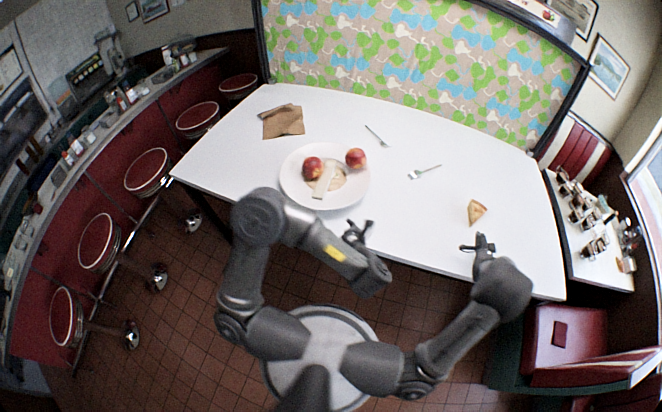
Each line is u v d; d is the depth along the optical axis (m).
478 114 0.912
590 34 0.399
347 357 0.305
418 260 0.580
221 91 1.547
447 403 0.808
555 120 0.662
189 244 1.433
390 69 0.935
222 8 1.278
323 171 0.722
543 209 0.681
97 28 1.151
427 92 0.953
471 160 0.833
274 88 1.170
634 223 0.479
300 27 0.889
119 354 0.833
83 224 0.869
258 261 0.331
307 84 1.171
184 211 1.432
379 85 1.029
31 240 0.388
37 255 0.458
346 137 0.887
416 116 1.009
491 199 0.709
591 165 0.964
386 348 0.329
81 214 0.846
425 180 0.756
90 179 0.889
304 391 0.135
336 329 0.348
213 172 0.773
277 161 0.802
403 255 0.591
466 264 0.565
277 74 1.171
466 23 0.603
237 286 0.334
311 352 0.310
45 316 0.423
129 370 0.785
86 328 0.575
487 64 0.699
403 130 0.930
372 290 0.354
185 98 1.567
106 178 1.029
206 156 0.828
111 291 1.113
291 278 1.329
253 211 0.296
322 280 1.325
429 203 0.696
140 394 0.698
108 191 1.067
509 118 0.834
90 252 0.664
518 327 0.797
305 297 1.259
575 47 0.565
